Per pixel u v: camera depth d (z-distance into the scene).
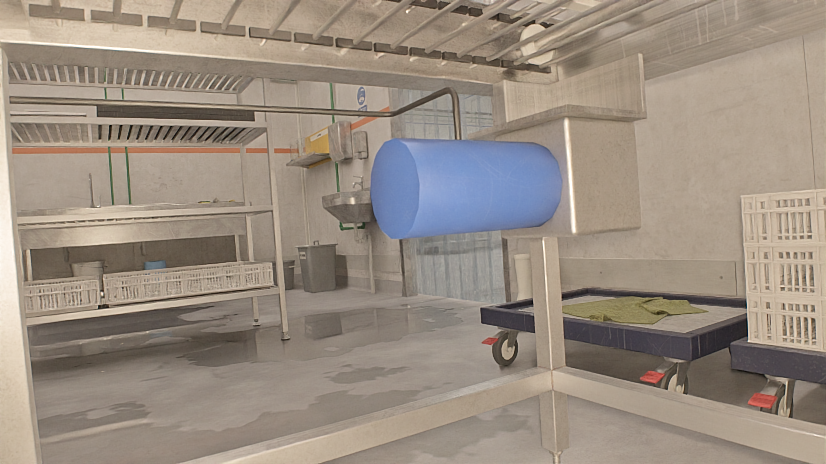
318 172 5.566
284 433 1.456
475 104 11.455
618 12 0.765
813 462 0.625
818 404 1.330
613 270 2.477
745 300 1.736
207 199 5.394
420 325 2.924
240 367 2.248
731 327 1.418
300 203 5.918
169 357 2.535
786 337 1.144
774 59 1.811
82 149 4.804
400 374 1.973
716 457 1.108
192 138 2.974
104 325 3.739
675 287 2.209
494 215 0.698
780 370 1.129
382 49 0.756
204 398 1.830
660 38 0.817
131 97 5.033
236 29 0.648
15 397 0.570
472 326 2.786
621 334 1.490
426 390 1.757
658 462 1.114
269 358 2.382
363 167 4.655
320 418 1.558
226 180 5.499
